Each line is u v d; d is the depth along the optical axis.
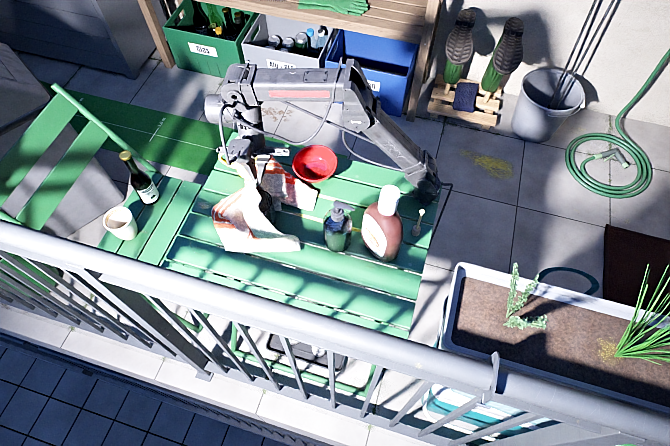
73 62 2.468
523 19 2.029
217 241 1.140
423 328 1.752
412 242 1.134
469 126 2.272
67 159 1.354
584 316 0.816
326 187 1.218
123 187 2.091
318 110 2.330
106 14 2.118
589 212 2.015
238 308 0.762
